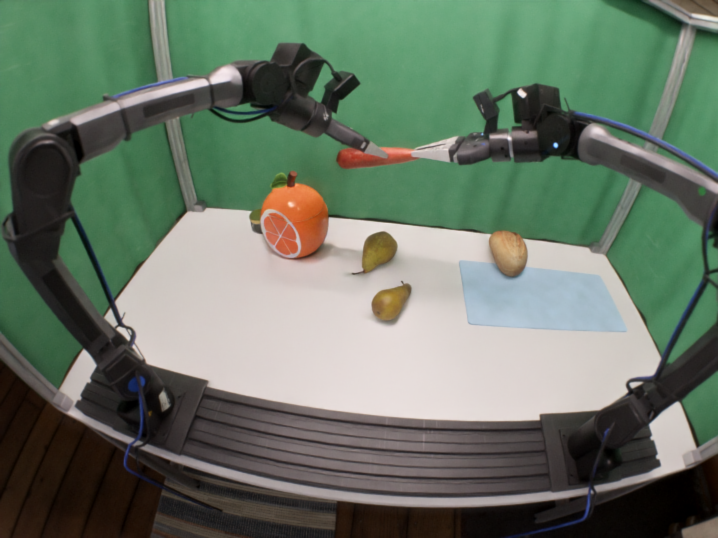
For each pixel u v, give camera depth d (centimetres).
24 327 37.6
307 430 44.8
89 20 38.9
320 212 73.9
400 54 65.2
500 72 64.9
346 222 93.0
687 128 54.1
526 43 59.5
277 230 73.8
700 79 46.6
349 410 51.7
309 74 42.5
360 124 76.8
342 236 87.9
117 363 30.5
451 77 67.2
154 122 27.3
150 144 70.8
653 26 48.7
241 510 89.4
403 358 60.4
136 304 64.0
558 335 65.8
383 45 64.1
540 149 41.3
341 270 77.8
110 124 22.9
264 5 58.1
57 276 22.9
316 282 74.2
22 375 33.8
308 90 44.0
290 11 59.4
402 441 44.4
